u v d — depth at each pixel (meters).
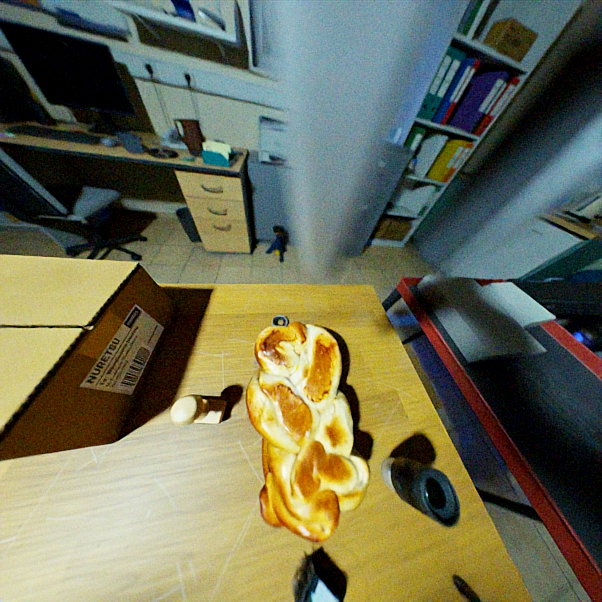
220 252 1.572
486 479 0.831
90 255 1.215
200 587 0.135
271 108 1.291
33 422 0.116
